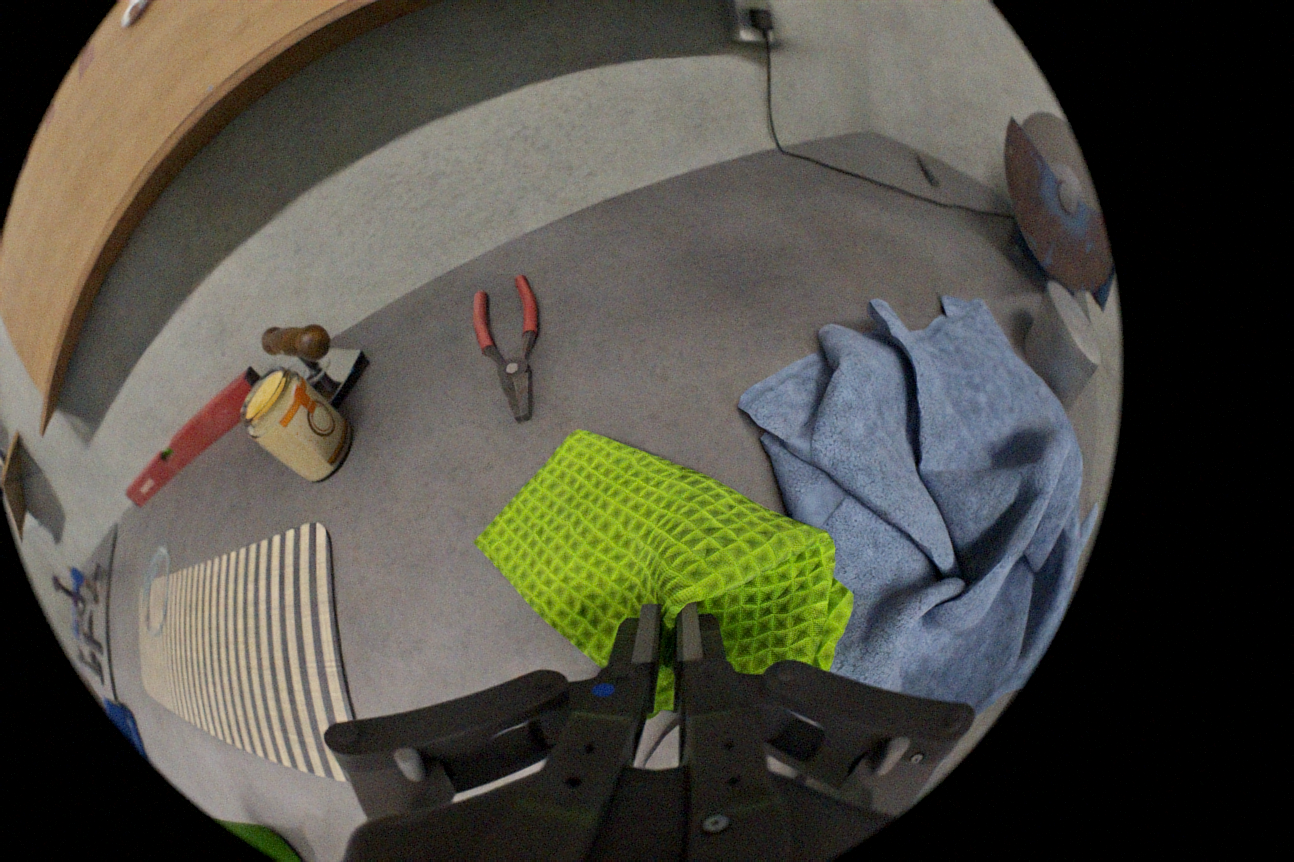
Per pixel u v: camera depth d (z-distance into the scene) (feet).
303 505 0.812
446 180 1.295
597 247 1.244
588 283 1.104
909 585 0.272
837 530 0.387
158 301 0.930
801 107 1.542
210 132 0.652
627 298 1.001
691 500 0.451
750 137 1.608
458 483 0.743
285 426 0.706
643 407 0.744
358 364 1.135
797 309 0.787
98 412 0.871
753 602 0.376
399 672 0.465
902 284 0.711
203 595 0.619
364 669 0.471
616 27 1.055
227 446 1.160
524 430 0.793
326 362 1.150
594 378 0.838
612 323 0.948
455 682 0.443
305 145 0.962
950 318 0.525
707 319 0.858
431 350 1.108
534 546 0.577
